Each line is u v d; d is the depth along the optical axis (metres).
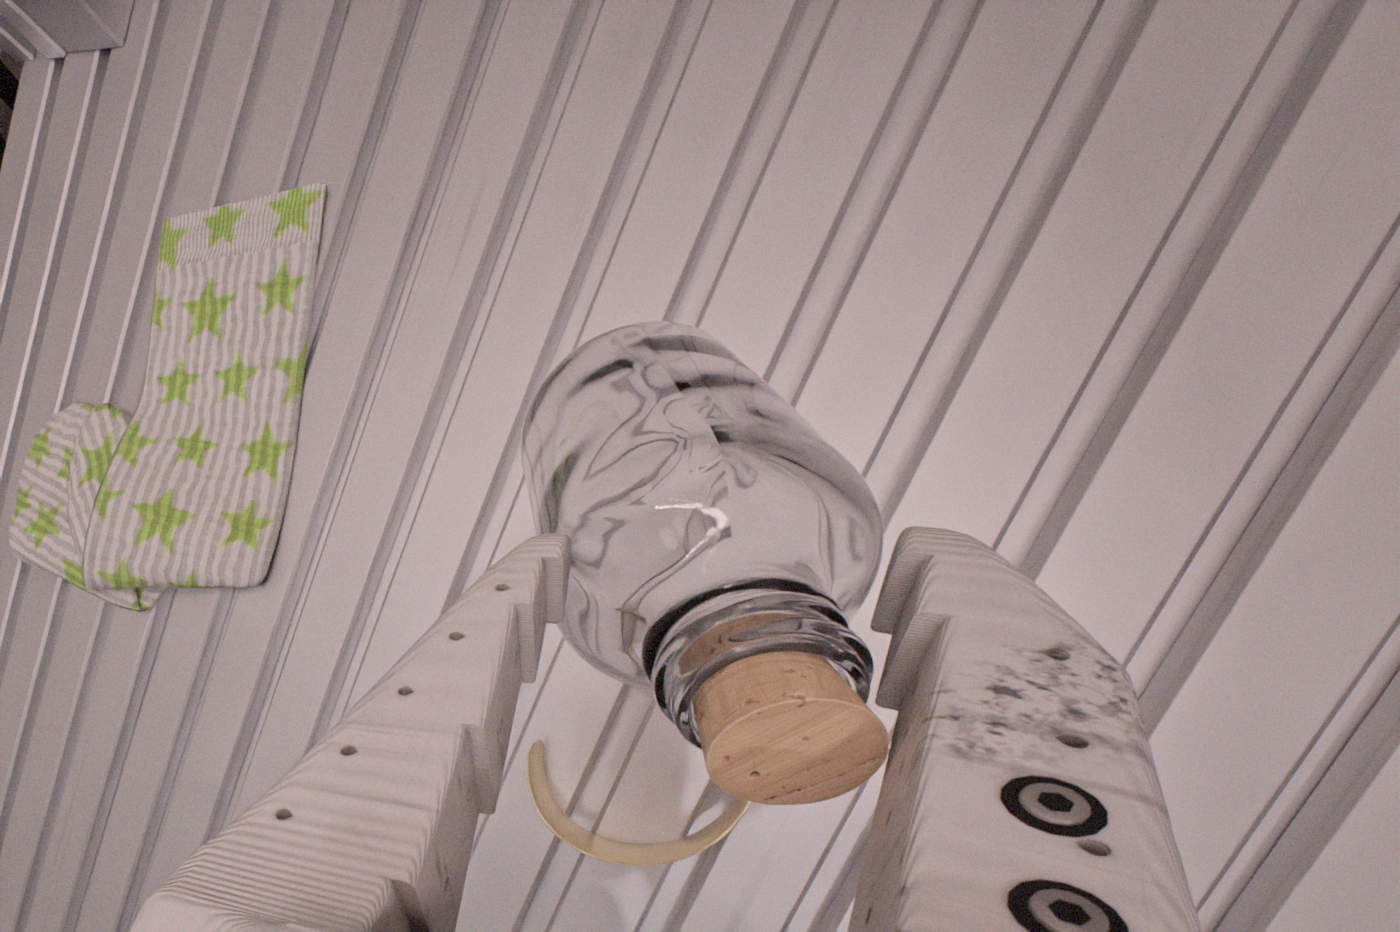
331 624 0.286
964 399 0.187
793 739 0.070
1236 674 0.164
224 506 0.298
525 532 0.246
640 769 0.229
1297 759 0.160
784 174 0.206
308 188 0.282
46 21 0.336
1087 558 0.176
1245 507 0.170
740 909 0.216
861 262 0.198
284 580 0.297
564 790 0.241
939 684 0.060
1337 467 0.156
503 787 0.252
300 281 0.285
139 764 0.342
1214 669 0.166
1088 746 0.053
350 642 0.286
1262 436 0.161
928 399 0.200
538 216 0.242
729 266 0.214
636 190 0.227
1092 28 0.182
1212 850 0.166
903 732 0.067
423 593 0.266
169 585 0.311
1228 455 0.164
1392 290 0.159
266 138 0.297
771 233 0.208
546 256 0.241
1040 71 0.178
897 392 0.194
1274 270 0.160
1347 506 0.155
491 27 0.260
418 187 0.263
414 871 0.060
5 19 0.341
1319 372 0.164
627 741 0.241
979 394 0.186
